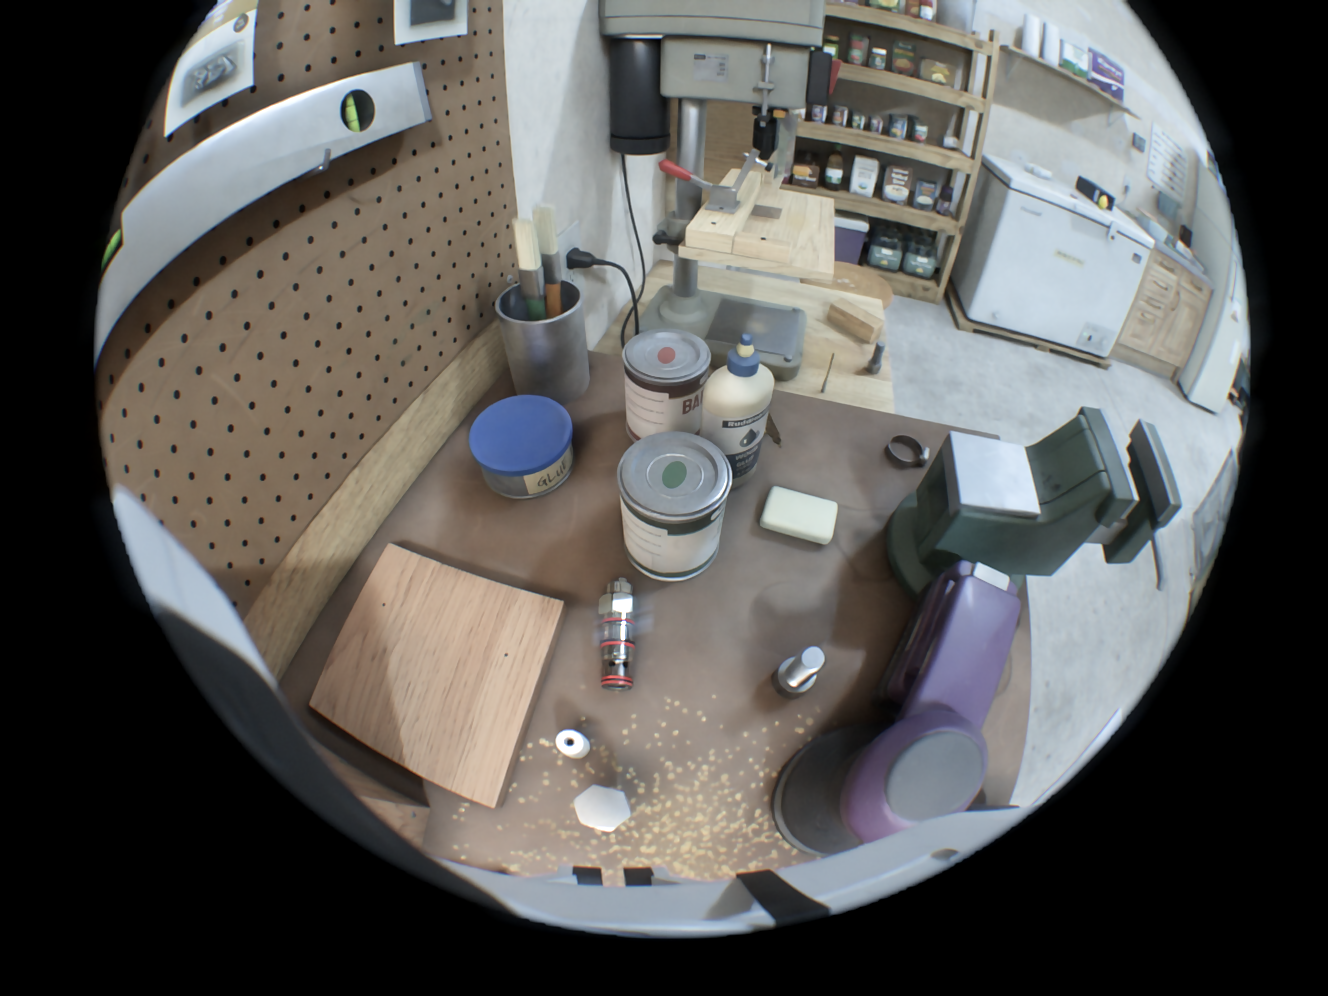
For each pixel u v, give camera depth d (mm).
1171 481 236
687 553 360
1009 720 244
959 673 215
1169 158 1605
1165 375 2072
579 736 251
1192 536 1049
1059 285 2010
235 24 115
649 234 1149
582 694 302
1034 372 2088
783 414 554
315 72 224
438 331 450
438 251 424
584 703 296
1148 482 264
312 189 262
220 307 206
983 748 152
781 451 509
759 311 996
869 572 389
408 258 385
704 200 1180
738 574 393
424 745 232
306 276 278
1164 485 236
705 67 641
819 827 178
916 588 358
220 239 194
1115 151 1888
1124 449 1606
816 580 386
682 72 655
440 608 330
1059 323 2124
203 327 193
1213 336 1501
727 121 1041
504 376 594
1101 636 919
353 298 331
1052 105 1960
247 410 240
